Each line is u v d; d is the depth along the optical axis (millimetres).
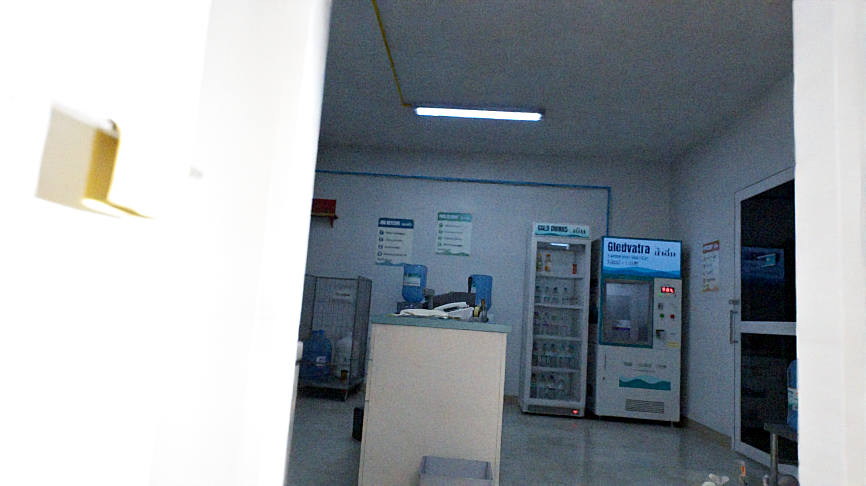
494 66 4474
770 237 4347
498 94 5025
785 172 4182
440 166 6795
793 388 3302
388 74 4774
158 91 948
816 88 1070
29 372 705
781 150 4256
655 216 6566
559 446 4371
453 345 2428
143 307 945
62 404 767
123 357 899
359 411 4117
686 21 3625
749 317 4588
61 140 734
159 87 951
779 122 4309
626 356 5725
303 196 1116
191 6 870
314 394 6044
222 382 1007
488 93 5019
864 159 996
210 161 1065
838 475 939
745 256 4720
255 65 1086
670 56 4101
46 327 729
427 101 5314
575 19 3699
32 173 568
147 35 761
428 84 4920
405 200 6762
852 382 942
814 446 1007
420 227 6707
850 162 992
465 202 6717
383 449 2386
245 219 1046
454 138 6361
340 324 6605
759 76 4311
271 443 1019
